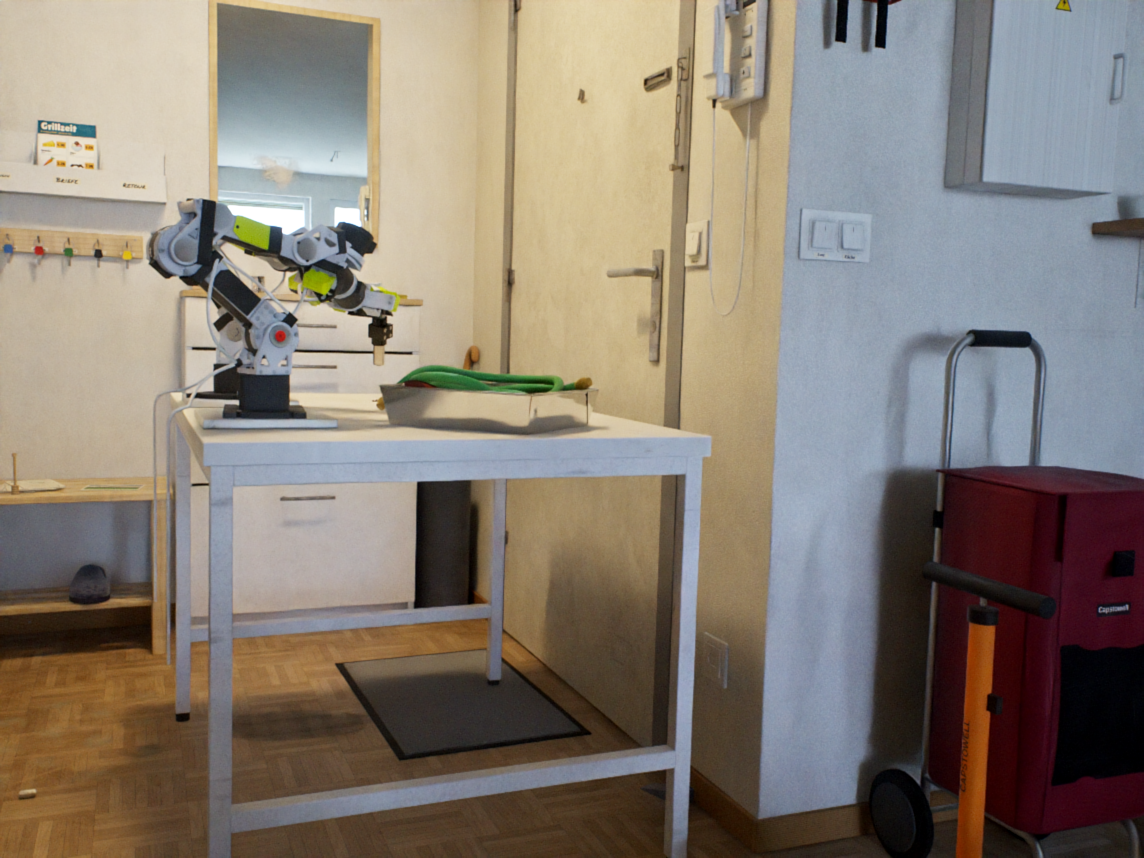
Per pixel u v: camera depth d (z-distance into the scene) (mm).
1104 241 2133
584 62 2690
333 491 3206
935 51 1941
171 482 3273
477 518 3546
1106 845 2034
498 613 2778
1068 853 1996
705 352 2122
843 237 1889
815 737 1986
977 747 1559
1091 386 2157
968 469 1821
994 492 1726
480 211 3493
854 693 2010
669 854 1874
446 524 3393
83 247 3110
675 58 2240
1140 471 2229
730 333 2033
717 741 2089
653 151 2337
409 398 1825
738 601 2012
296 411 1766
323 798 1627
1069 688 1661
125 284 3174
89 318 3147
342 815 1635
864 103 1896
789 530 1922
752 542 1965
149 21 3134
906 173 1943
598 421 2038
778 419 1892
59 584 3185
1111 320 2160
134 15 3118
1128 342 2183
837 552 1966
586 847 1952
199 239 1674
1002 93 1884
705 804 2111
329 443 1564
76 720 2495
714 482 2093
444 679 2829
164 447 3257
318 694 2708
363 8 3353
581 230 2714
